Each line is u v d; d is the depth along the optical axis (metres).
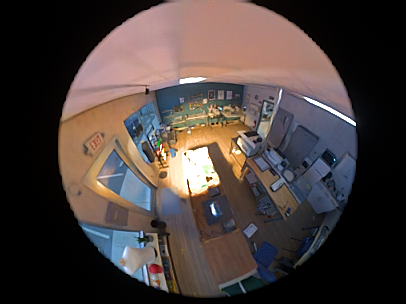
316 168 1.232
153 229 1.174
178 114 4.646
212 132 4.873
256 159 2.086
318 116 1.207
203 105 4.751
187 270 0.625
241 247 0.630
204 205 1.145
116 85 0.349
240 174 2.748
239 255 0.536
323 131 1.138
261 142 2.163
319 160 1.143
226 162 3.195
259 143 2.130
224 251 0.617
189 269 0.650
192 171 1.756
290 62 0.145
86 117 0.368
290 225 1.080
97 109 0.537
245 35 0.097
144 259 0.350
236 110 4.999
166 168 3.012
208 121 5.325
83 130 0.342
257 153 2.380
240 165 2.823
